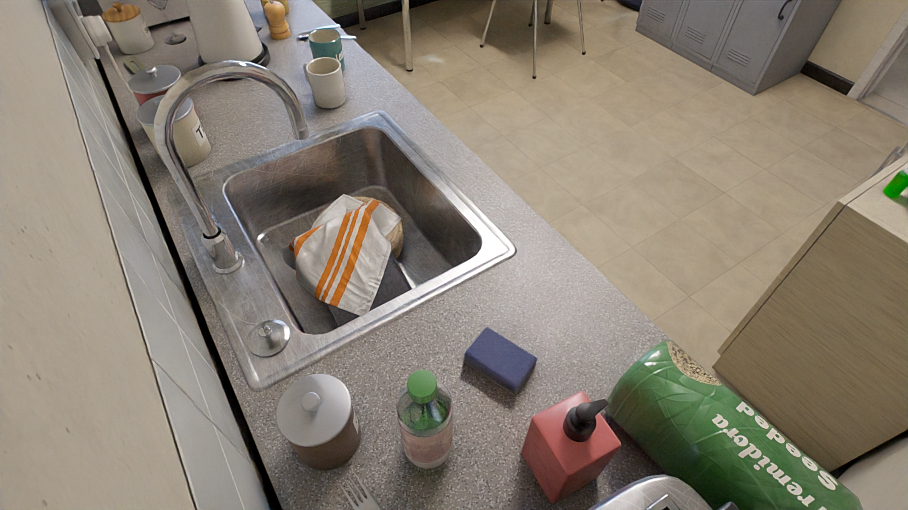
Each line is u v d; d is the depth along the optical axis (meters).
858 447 1.422
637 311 0.858
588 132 2.645
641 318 0.849
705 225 2.223
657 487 0.501
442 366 0.793
